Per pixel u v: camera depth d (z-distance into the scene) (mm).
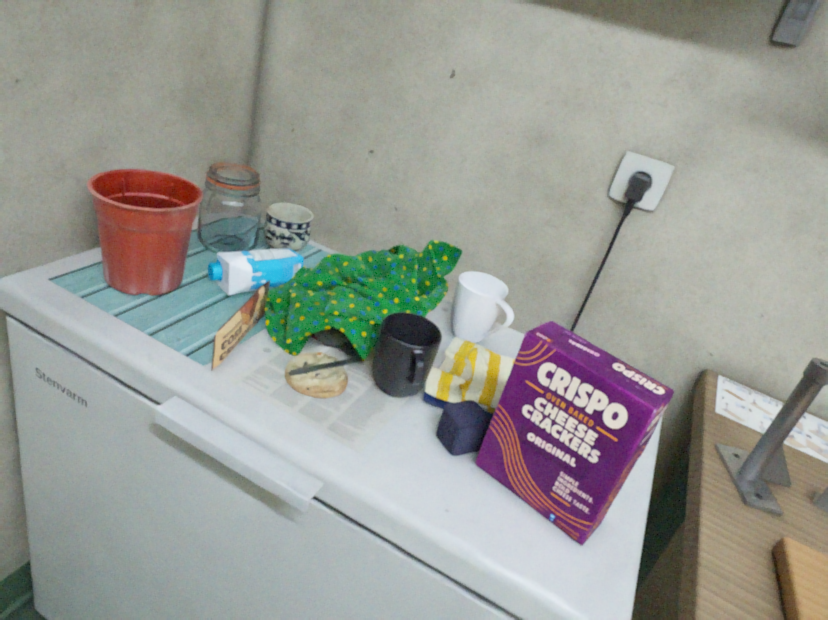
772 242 1003
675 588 1311
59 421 968
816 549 754
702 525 745
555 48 1050
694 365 1129
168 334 882
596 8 1001
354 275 969
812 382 758
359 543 745
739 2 914
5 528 1211
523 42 1070
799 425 1009
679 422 1180
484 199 1202
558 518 716
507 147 1146
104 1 945
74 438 966
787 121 938
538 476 719
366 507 712
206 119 1250
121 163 1101
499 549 679
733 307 1065
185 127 1206
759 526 767
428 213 1268
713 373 1102
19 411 1016
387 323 870
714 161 1001
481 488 756
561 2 1021
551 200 1143
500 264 1235
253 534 838
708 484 818
